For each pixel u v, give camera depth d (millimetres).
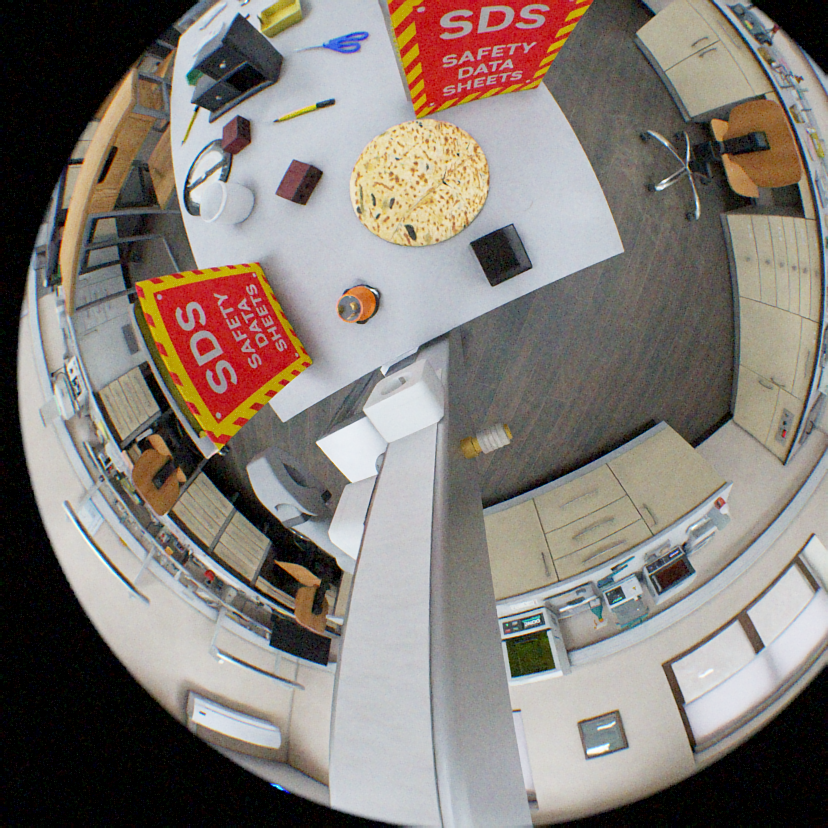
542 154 390
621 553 1016
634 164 1020
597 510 1321
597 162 1024
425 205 408
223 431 240
